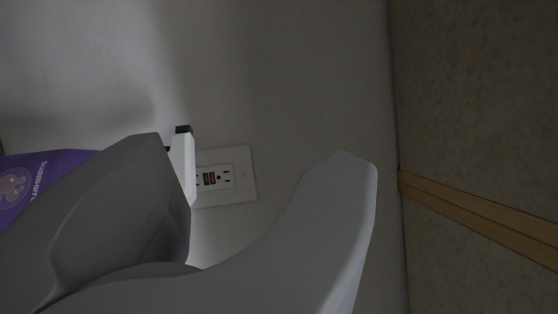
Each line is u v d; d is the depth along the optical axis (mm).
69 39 357
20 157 284
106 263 96
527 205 213
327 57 392
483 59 236
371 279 439
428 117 324
